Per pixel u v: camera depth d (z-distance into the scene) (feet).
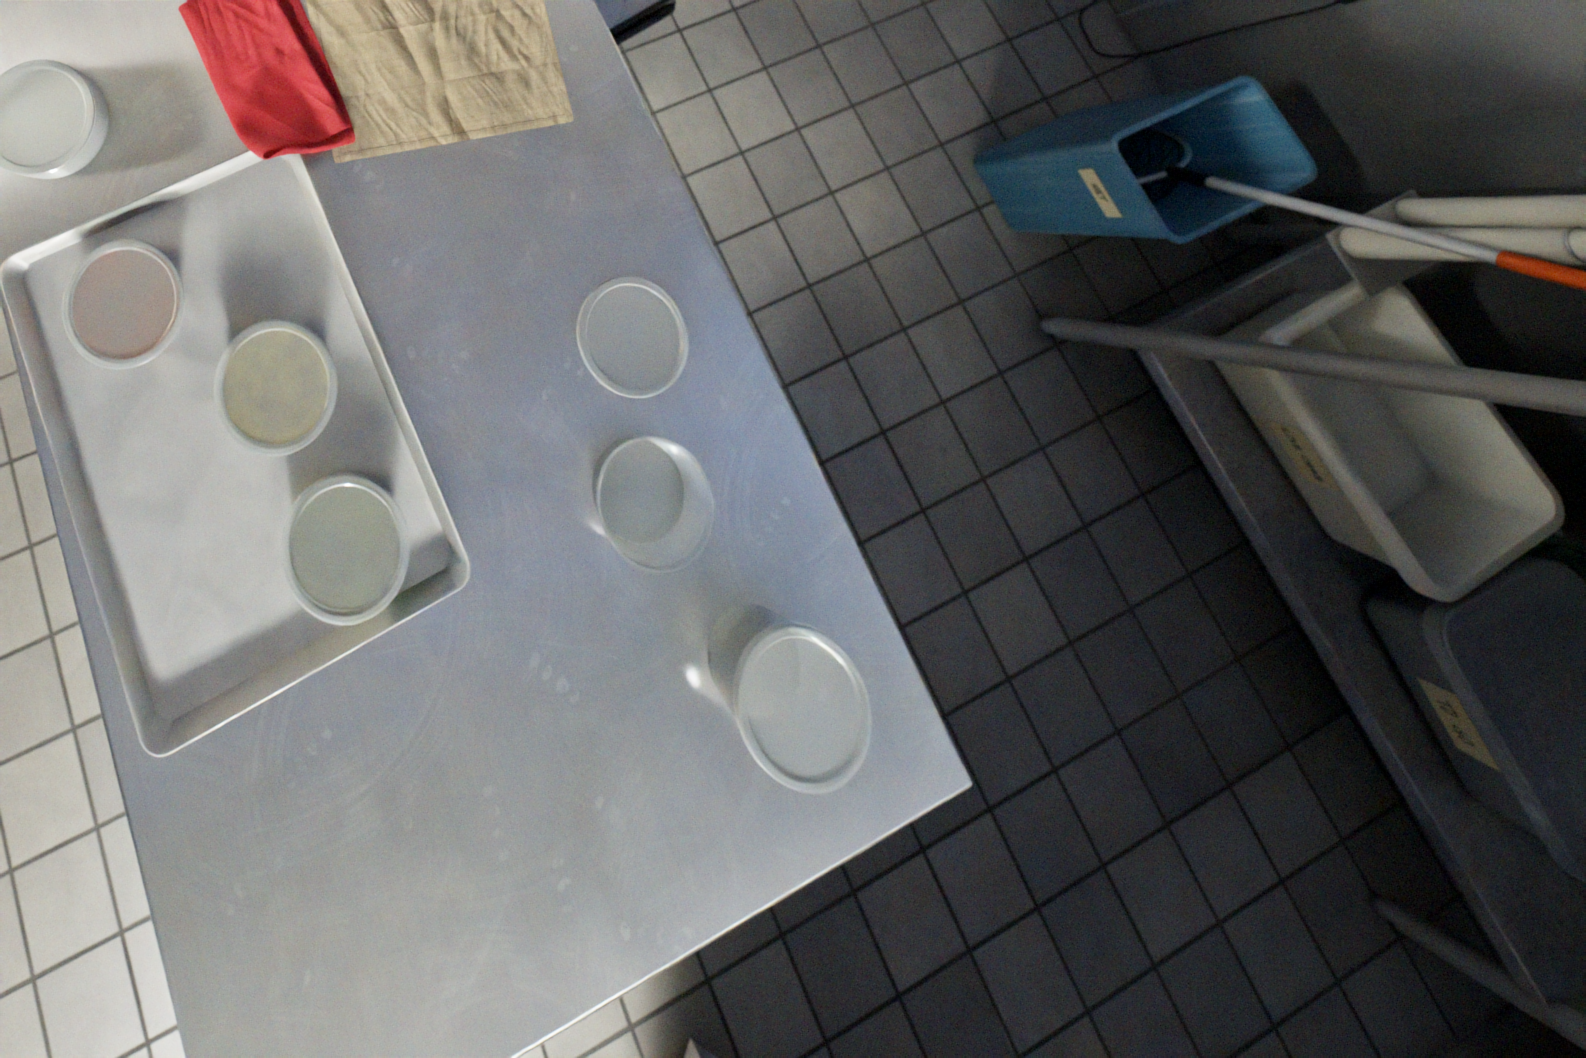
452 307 2.647
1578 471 4.738
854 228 5.662
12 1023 4.195
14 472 4.935
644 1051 4.300
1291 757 4.864
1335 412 4.767
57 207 2.671
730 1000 4.382
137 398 2.506
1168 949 4.555
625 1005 4.352
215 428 2.493
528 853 2.234
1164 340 4.701
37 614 4.726
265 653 2.328
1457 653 4.042
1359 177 5.151
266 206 2.698
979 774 4.750
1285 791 4.810
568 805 2.271
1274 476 4.658
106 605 2.290
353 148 2.779
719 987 4.396
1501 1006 4.562
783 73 5.972
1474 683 4.007
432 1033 2.112
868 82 5.988
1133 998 4.481
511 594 2.415
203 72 2.832
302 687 2.318
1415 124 4.817
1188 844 4.706
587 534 2.474
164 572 2.373
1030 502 5.201
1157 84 6.112
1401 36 4.748
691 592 2.443
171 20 2.881
